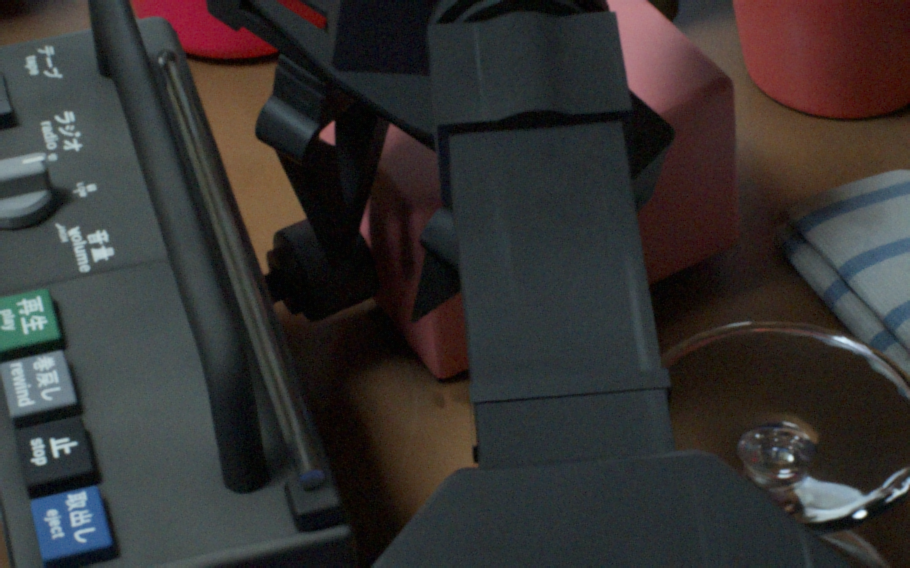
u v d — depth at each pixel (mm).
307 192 810
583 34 591
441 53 589
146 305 699
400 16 605
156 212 674
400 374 876
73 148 755
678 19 1031
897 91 966
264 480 644
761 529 495
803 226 903
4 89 775
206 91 1007
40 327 686
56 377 670
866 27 933
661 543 492
